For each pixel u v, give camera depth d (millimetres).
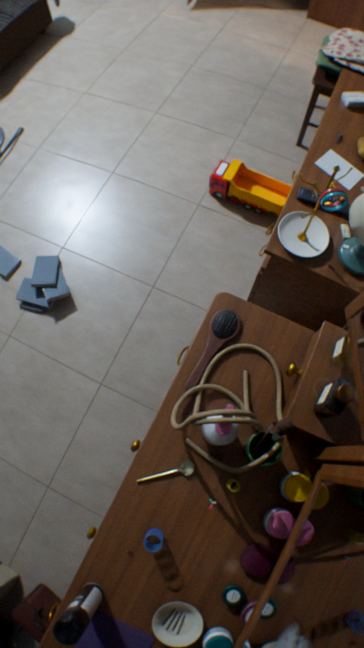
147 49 2313
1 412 1654
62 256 1865
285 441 879
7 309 1792
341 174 1255
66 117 2136
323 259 1163
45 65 2295
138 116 2122
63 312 1783
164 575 797
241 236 1882
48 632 754
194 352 942
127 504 844
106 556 810
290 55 2292
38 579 1448
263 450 820
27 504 1541
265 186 1872
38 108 2168
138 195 1958
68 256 1865
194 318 1766
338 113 1343
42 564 1468
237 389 916
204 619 765
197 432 889
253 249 1861
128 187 1974
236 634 753
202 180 1980
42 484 1566
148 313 1776
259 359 935
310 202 1210
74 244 1883
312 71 2244
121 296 1801
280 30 2381
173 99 2160
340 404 726
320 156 1278
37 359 1722
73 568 1465
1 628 1307
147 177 1990
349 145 1295
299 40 2347
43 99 2191
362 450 608
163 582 792
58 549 1487
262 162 2013
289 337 949
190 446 872
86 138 2080
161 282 1818
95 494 1555
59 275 1790
